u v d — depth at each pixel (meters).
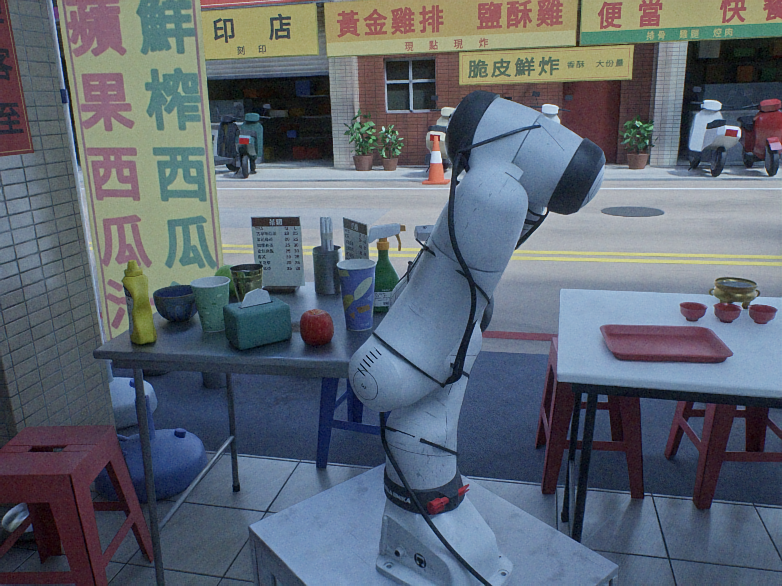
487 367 3.099
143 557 1.862
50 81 2.092
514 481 2.175
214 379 2.937
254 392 2.908
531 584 0.963
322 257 1.802
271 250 1.862
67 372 2.215
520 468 2.249
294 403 2.790
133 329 1.484
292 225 1.834
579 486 1.377
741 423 2.503
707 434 1.973
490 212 0.785
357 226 1.719
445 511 0.965
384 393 0.856
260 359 1.396
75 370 2.253
